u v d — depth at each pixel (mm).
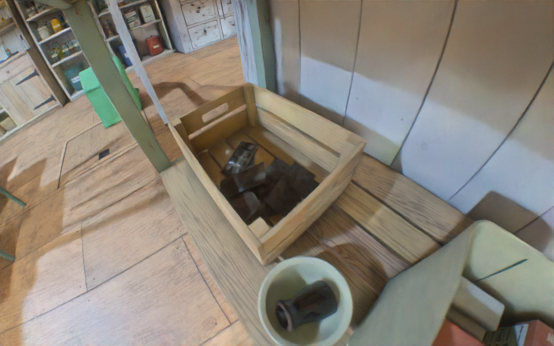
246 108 622
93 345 316
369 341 141
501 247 98
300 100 654
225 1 2284
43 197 810
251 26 579
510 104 168
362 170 455
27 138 1460
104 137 1174
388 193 387
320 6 411
